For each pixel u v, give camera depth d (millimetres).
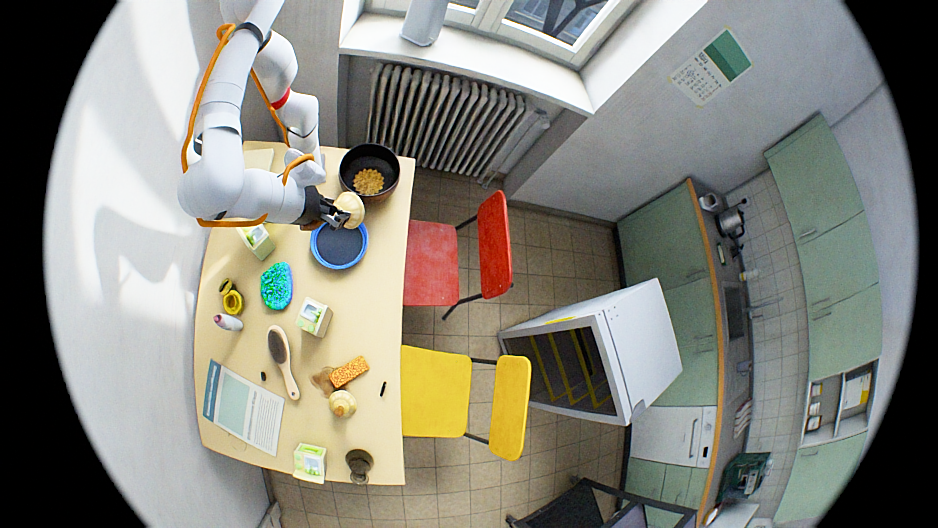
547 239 2073
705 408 1166
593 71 1178
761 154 1198
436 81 1137
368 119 1287
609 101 1104
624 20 932
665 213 1770
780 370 1021
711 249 1383
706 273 1404
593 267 2152
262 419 558
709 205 1485
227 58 193
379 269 857
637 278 1966
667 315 1112
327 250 809
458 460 1357
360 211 592
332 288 785
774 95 745
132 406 173
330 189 875
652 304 1091
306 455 512
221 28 172
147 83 204
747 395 1200
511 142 1712
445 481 1280
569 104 1132
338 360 723
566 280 2018
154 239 379
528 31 1070
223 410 505
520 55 1140
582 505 1276
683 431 1252
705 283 1402
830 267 663
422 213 1793
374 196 833
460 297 1706
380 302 826
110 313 181
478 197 1978
